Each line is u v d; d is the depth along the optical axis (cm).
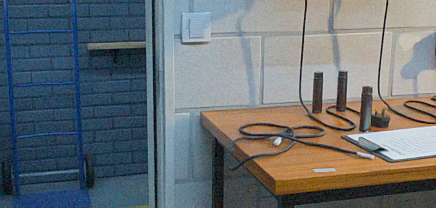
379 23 211.6
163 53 193.0
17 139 381.3
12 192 376.9
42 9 368.3
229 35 198.3
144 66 393.1
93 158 397.4
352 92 214.8
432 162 154.9
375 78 216.1
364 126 178.7
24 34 368.8
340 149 162.1
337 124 186.6
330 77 211.2
